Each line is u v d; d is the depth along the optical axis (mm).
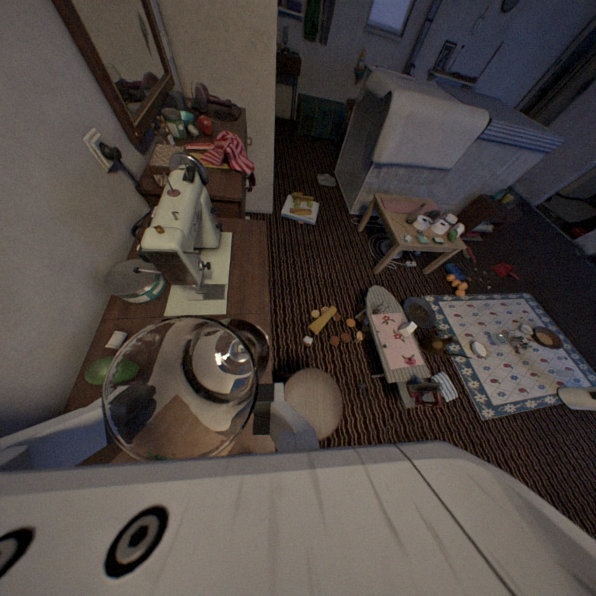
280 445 56
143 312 510
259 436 423
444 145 1576
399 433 1150
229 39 960
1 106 323
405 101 1299
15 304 333
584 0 2488
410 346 1218
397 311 1342
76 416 64
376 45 2625
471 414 1292
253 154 1438
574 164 2836
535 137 1601
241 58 1018
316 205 2151
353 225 2099
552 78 3877
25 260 349
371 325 1248
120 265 503
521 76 3090
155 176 643
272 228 1842
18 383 333
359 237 2015
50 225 392
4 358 317
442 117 1394
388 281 1771
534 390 1473
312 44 2553
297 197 2041
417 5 2375
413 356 1186
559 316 1966
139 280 492
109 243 541
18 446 51
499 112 1742
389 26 2516
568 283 2301
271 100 1180
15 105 342
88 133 484
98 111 519
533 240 2682
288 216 1931
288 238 1814
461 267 2076
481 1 2403
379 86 1497
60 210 412
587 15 2602
